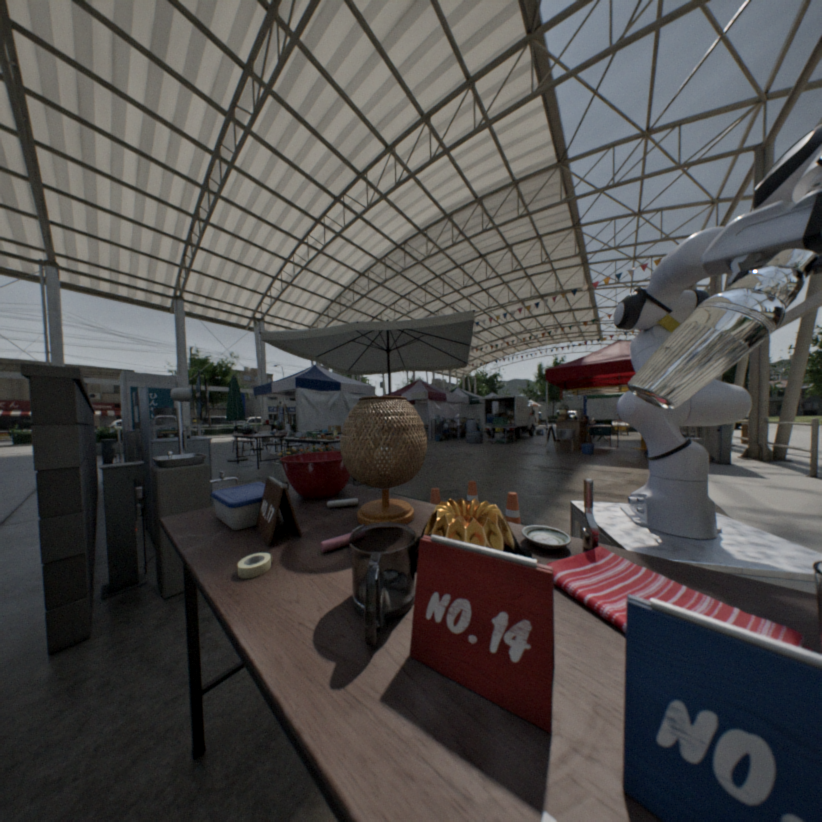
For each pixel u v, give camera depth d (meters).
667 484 0.668
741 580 0.432
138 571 1.569
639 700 0.196
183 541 0.622
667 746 0.183
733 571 0.515
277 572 0.485
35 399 1.068
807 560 0.528
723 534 0.649
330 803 0.199
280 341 4.062
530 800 0.190
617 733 0.228
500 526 0.483
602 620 0.355
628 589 0.401
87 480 1.620
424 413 15.434
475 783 0.199
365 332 4.872
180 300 10.518
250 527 0.696
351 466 0.656
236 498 0.697
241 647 0.328
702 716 0.175
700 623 0.185
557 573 0.432
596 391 11.556
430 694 0.264
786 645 0.162
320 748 0.223
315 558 0.531
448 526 0.479
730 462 4.748
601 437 10.382
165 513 1.426
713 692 0.174
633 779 0.190
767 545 0.591
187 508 1.499
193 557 0.546
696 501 0.638
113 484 1.488
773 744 0.156
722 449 4.803
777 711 0.157
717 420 0.630
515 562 0.271
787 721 0.155
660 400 0.396
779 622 0.345
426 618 0.304
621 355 6.198
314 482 0.888
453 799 0.191
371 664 0.298
